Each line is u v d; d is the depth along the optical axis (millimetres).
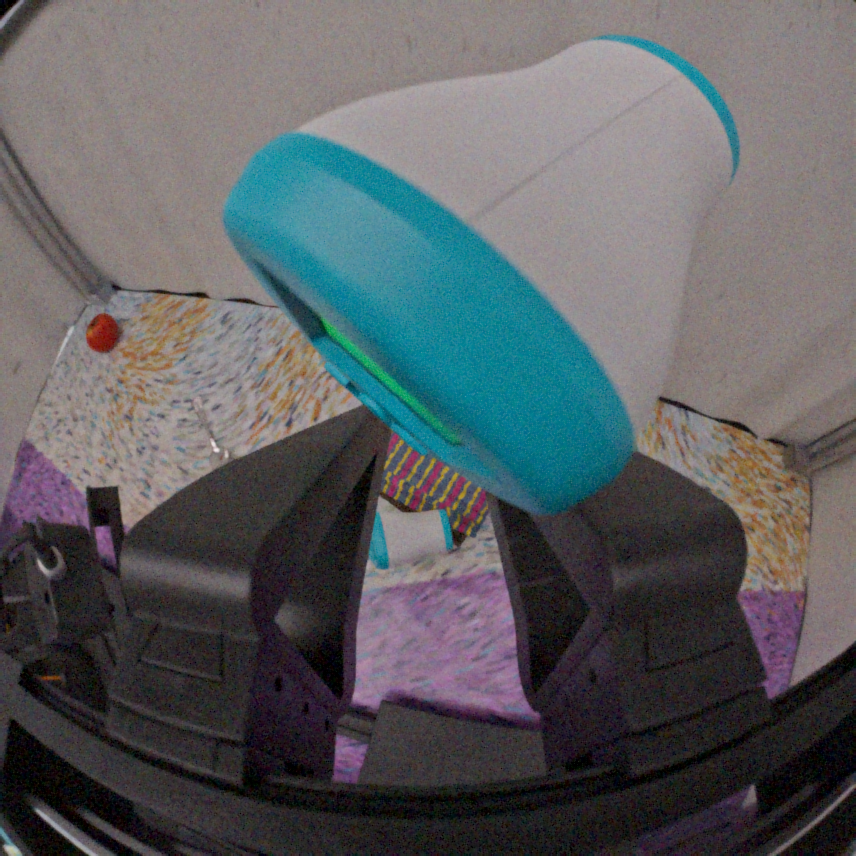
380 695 383
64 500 439
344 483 68
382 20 161
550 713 53
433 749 331
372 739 334
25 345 435
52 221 373
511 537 79
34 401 492
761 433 487
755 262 257
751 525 450
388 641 405
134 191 345
